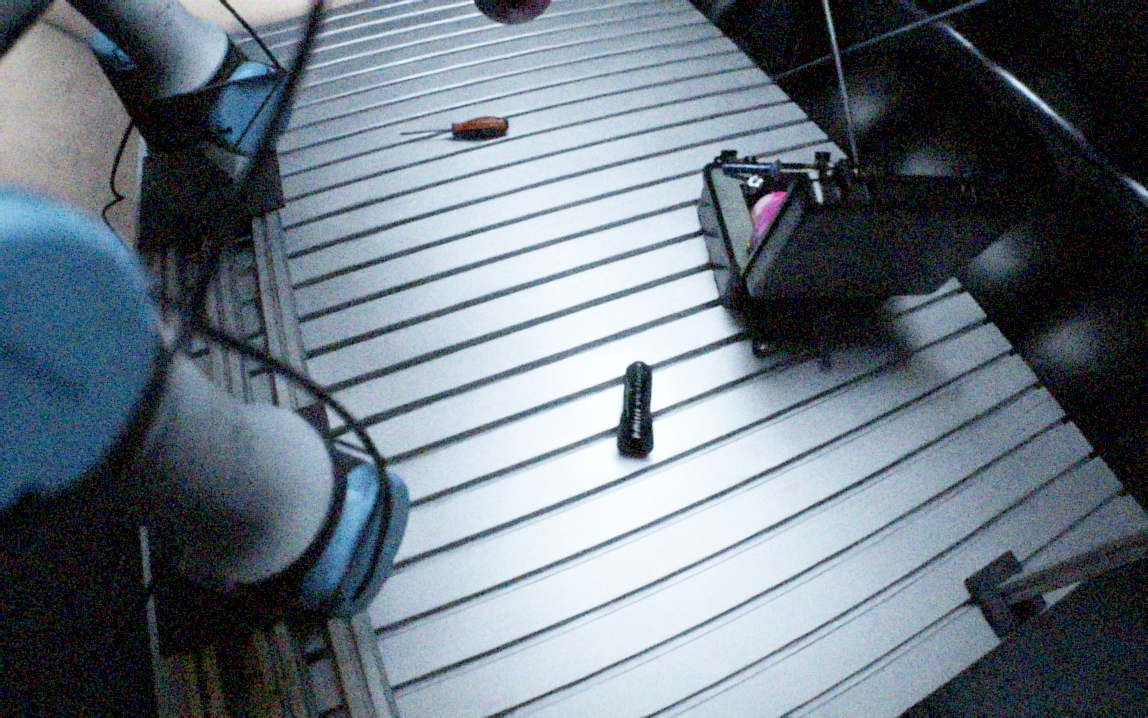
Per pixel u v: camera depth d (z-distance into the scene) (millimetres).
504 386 616
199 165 647
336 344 637
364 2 1029
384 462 327
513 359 633
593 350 643
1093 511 570
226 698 420
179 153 628
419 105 859
